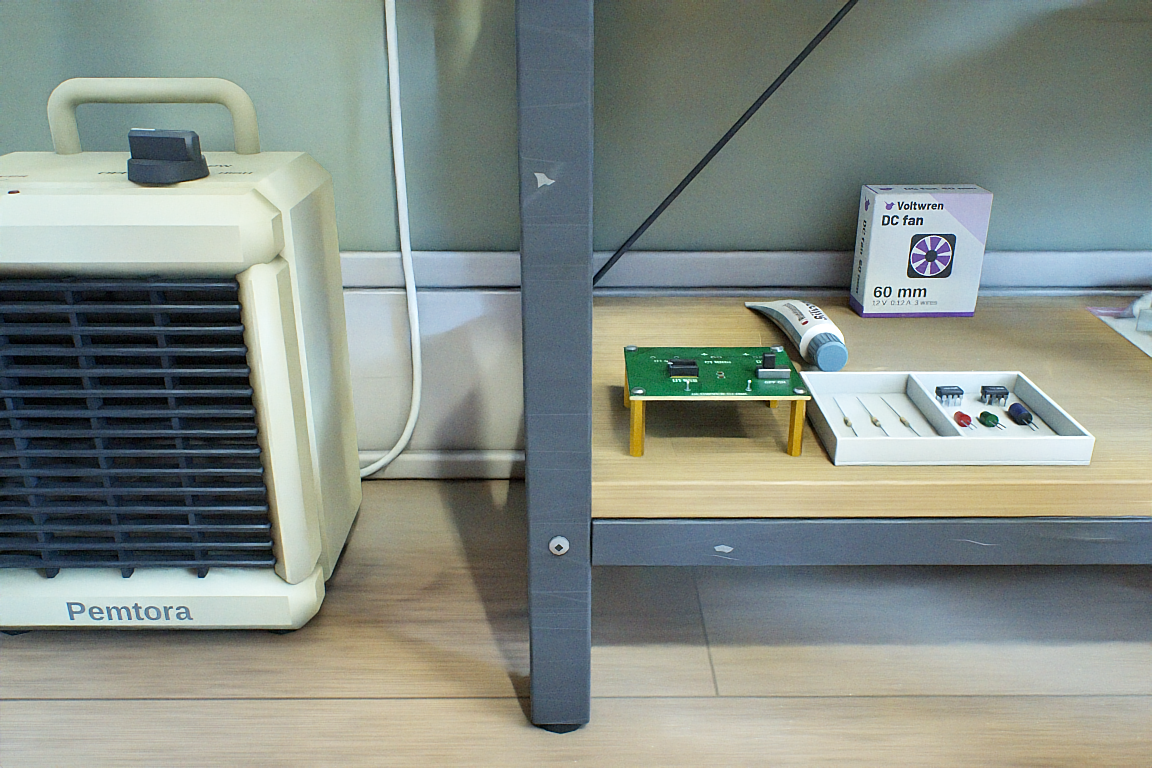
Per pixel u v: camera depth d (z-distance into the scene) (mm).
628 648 471
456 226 592
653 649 470
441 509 594
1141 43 555
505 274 594
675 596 511
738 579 525
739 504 376
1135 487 375
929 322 545
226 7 545
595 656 466
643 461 389
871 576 528
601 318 552
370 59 555
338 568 535
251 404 448
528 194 329
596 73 559
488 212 589
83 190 407
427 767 400
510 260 591
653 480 374
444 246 596
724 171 580
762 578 526
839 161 579
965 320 549
